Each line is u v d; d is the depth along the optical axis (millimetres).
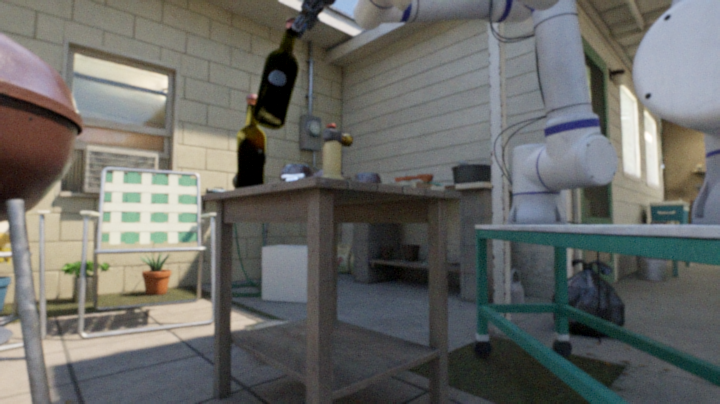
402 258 3359
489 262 2439
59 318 1980
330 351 752
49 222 2462
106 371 1275
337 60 4172
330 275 760
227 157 3355
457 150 3164
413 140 3527
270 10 3414
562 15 1102
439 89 3324
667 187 5826
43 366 518
